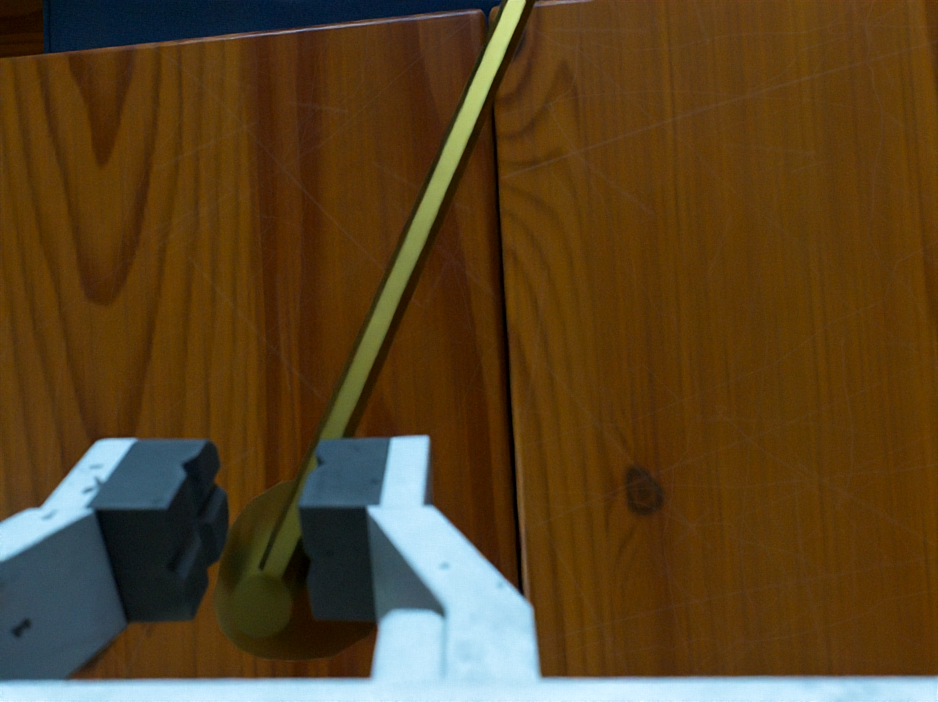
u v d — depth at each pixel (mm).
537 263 195
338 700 51
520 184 196
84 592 85
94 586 86
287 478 200
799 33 190
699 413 189
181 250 205
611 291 193
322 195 202
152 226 206
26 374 209
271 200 203
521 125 196
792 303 188
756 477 187
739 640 187
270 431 201
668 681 53
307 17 483
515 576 194
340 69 202
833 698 51
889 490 184
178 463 92
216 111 205
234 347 203
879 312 185
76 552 83
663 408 190
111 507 84
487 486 194
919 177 185
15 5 529
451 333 197
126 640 204
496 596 69
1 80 213
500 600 69
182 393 204
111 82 209
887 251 186
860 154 187
